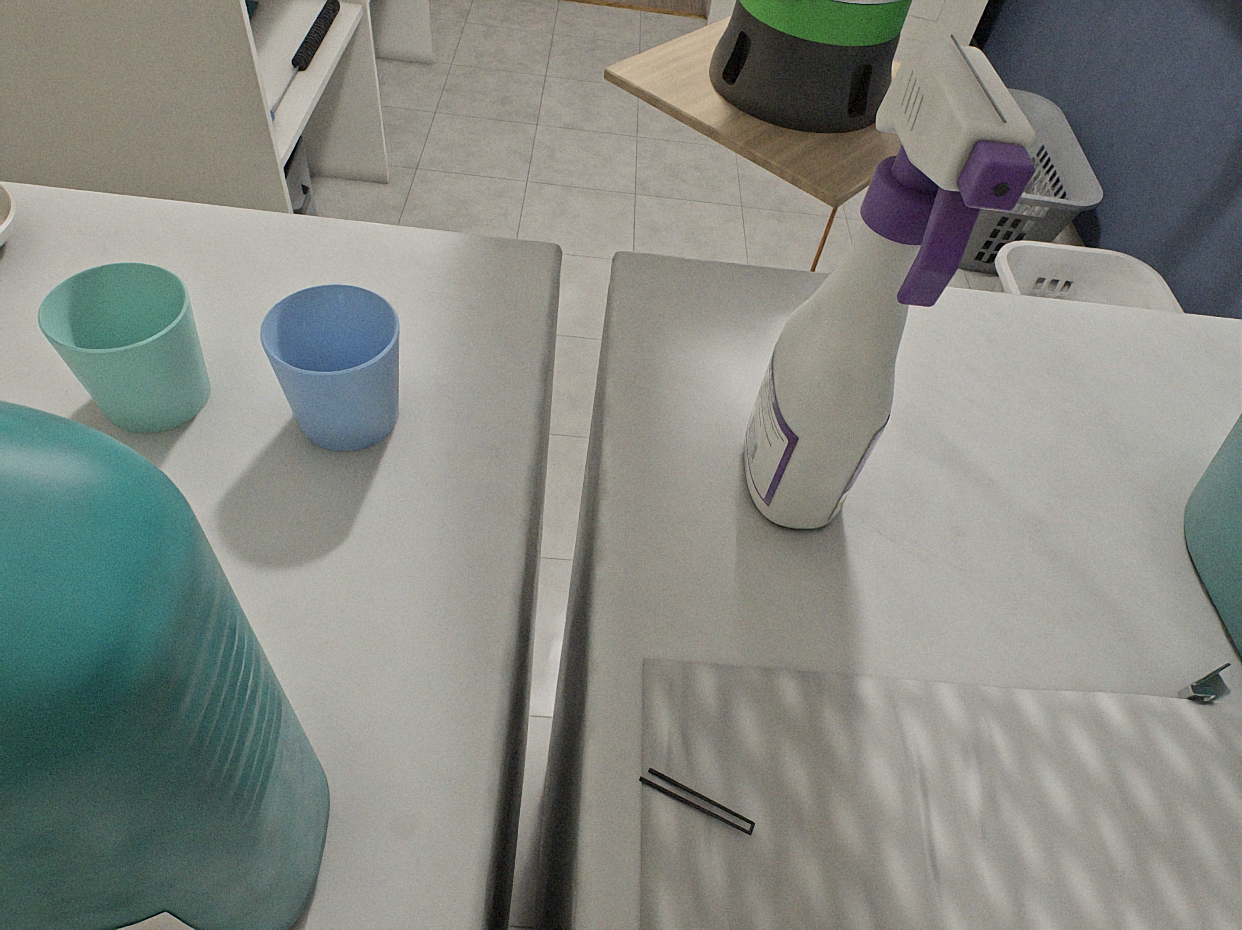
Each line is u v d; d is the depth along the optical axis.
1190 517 0.447
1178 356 0.552
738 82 0.665
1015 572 0.425
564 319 1.959
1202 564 0.431
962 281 2.230
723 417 0.471
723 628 0.386
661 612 0.388
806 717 0.361
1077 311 0.571
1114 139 2.159
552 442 1.718
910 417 0.488
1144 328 0.567
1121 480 0.475
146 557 0.160
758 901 0.313
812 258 2.220
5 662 0.136
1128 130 2.106
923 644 0.393
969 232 0.277
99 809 0.160
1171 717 0.374
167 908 0.211
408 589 0.381
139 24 1.244
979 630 0.401
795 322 0.385
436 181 2.249
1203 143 1.843
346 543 0.392
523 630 0.476
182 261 0.502
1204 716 0.377
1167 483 0.477
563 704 0.715
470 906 0.303
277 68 1.650
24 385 0.429
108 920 0.202
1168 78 1.976
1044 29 2.552
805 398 0.364
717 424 0.467
